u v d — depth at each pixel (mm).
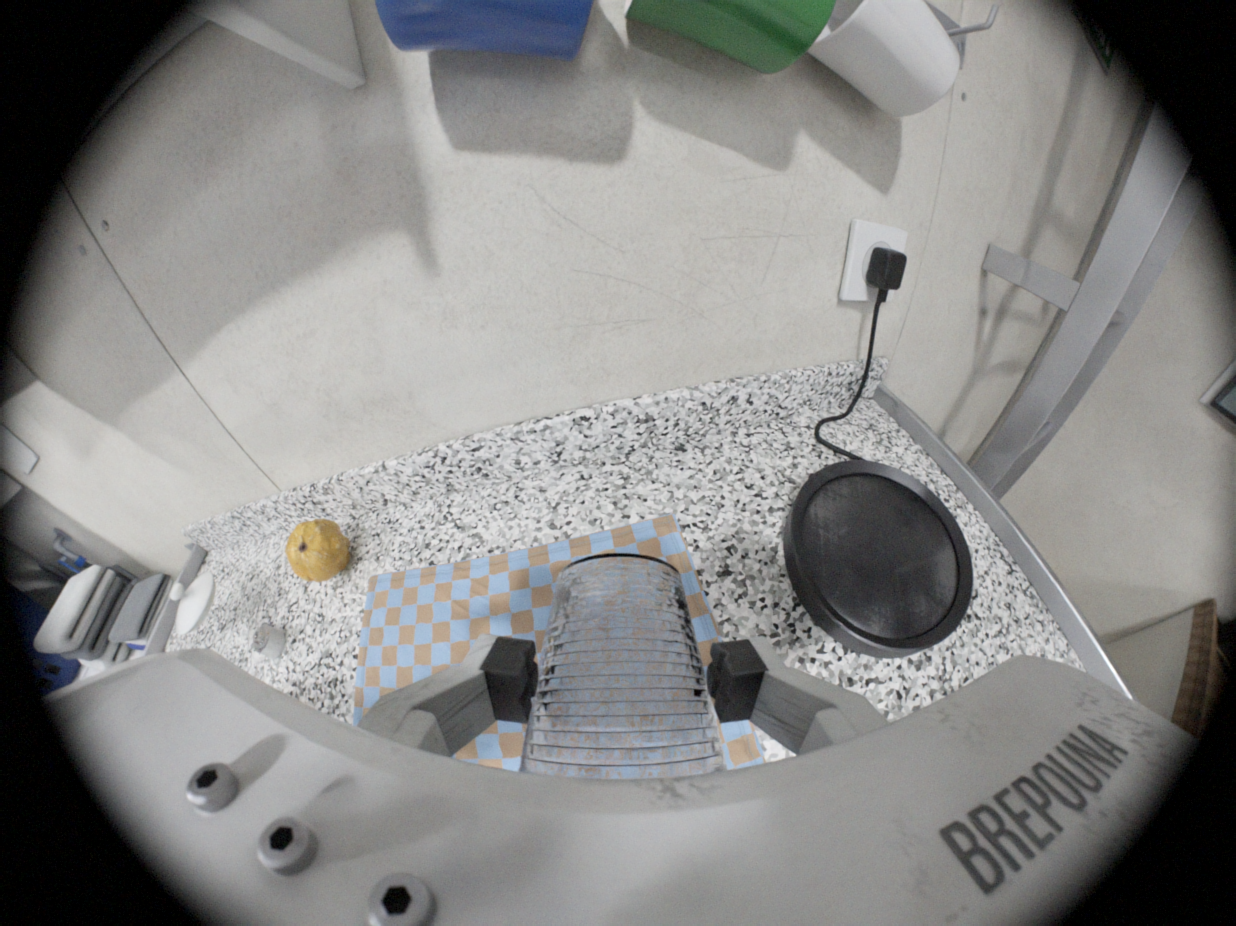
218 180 70
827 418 345
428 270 185
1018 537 179
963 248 239
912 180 182
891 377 377
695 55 113
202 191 67
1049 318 372
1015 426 274
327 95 74
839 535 230
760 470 308
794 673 60
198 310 114
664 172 176
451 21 53
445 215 163
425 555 267
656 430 327
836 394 352
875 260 226
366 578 248
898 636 165
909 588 186
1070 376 178
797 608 210
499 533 282
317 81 65
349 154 108
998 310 325
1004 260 220
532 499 307
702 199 194
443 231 170
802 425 348
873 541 220
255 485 243
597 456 332
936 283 275
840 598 194
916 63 67
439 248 177
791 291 263
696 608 221
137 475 149
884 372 345
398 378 234
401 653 199
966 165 162
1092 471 341
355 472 268
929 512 228
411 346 220
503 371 260
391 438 270
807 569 214
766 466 311
